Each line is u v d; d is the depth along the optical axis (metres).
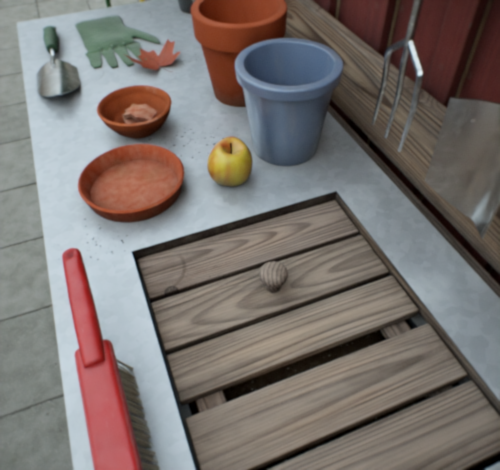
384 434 0.443
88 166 0.664
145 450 0.412
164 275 0.576
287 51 0.678
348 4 0.797
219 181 0.648
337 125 0.768
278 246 0.605
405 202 0.642
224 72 0.754
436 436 0.441
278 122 0.630
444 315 0.519
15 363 1.453
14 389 1.396
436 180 0.511
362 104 0.729
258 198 0.652
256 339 0.514
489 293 0.538
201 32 0.712
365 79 0.701
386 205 0.639
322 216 0.641
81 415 0.450
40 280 1.670
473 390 0.471
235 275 0.586
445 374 0.483
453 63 0.582
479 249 0.574
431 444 0.436
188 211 0.637
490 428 0.445
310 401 0.466
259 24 0.685
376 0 0.689
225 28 0.683
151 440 0.433
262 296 0.552
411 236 0.600
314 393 0.471
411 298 0.554
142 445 0.419
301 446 0.438
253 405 0.464
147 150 0.697
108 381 0.407
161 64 0.910
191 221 0.624
